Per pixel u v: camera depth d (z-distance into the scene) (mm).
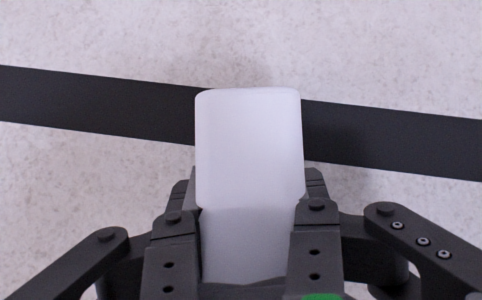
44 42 261
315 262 113
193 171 183
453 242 123
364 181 233
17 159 248
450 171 230
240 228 153
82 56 258
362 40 248
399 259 138
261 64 249
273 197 154
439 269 116
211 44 254
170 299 107
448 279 114
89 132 248
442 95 239
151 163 242
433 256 119
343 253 141
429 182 230
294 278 109
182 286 110
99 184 242
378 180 232
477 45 243
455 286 112
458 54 242
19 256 237
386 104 240
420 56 244
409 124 237
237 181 156
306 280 108
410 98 240
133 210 238
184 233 141
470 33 244
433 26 247
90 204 240
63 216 240
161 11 260
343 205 231
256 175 156
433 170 231
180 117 246
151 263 120
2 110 254
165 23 258
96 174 243
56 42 261
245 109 161
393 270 138
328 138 238
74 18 263
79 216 239
